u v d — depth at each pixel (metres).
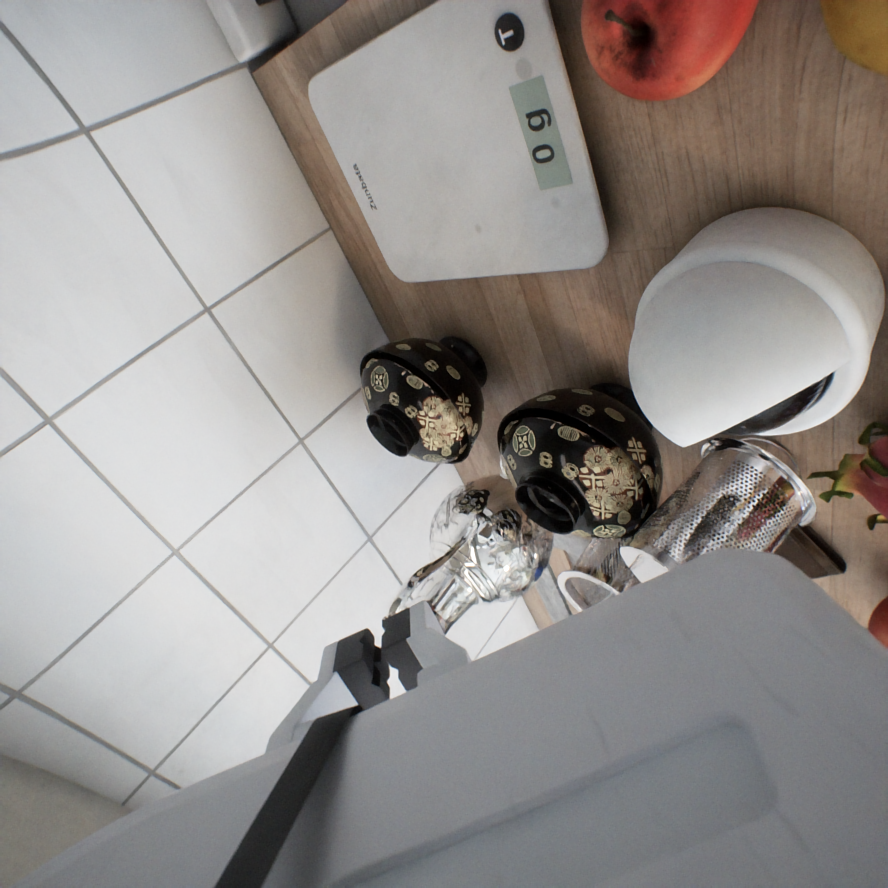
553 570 0.727
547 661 0.110
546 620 0.864
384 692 0.160
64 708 0.430
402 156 0.390
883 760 0.069
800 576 0.101
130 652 0.461
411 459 0.652
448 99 0.335
